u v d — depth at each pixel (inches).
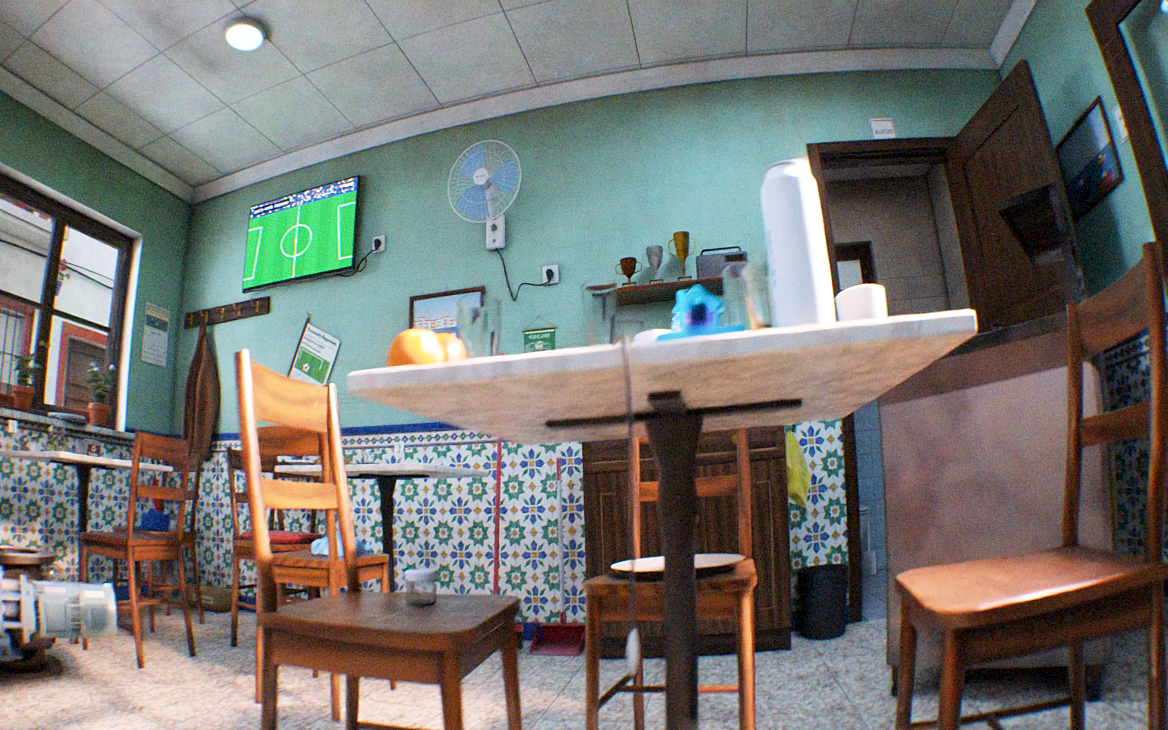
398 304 135.25
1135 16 57.67
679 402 30.06
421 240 136.42
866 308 26.17
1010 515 51.59
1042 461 49.20
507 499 121.83
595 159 128.89
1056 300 76.68
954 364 58.88
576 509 118.07
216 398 144.45
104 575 118.96
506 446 123.66
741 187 119.87
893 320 21.50
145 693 63.86
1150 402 21.82
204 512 141.53
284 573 72.84
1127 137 66.44
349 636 32.83
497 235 129.73
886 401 65.84
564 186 129.65
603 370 24.22
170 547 87.00
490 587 119.73
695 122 124.59
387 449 130.29
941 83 111.56
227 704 66.37
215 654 89.69
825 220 113.80
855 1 101.58
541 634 115.28
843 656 81.20
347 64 119.01
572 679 87.27
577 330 123.79
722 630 92.99
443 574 122.63
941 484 58.93
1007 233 89.77
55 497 107.62
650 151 126.06
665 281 120.84
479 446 125.11
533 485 120.95
